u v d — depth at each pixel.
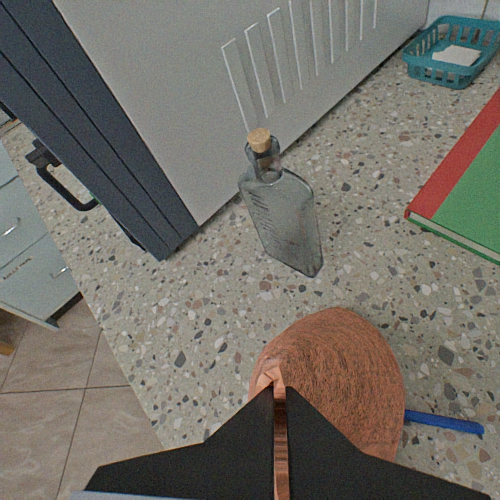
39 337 1.442
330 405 0.166
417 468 0.257
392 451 0.241
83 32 0.247
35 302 1.301
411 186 0.423
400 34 0.574
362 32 0.487
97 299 0.435
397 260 0.366
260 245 0.424
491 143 0.408
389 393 0.238
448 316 0.319
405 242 0.377
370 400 0.210
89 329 1.405
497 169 0.383
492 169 0.385
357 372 0.199
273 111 0.432
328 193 0.450
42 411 1.233
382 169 0.452
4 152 0.992
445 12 0.589
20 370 1.364
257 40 0.359
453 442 0.261
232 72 0.356
